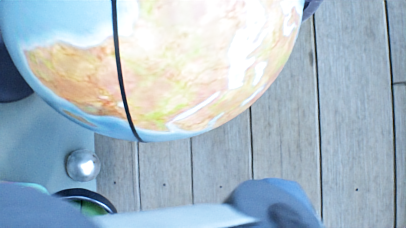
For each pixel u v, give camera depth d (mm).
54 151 519
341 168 684
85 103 278
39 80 283
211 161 786
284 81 725
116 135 317
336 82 687
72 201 306
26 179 476
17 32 267
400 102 642
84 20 239
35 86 297
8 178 453
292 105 719
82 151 526
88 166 517
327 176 694
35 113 494
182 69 256
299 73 714
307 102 708
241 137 760
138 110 276
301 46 712
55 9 242
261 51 278
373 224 660
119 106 274
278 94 730
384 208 652
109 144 890
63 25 244
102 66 252
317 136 702
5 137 452
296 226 51
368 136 665
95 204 314
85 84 264
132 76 255
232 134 768
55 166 519
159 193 837
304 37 710
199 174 797
